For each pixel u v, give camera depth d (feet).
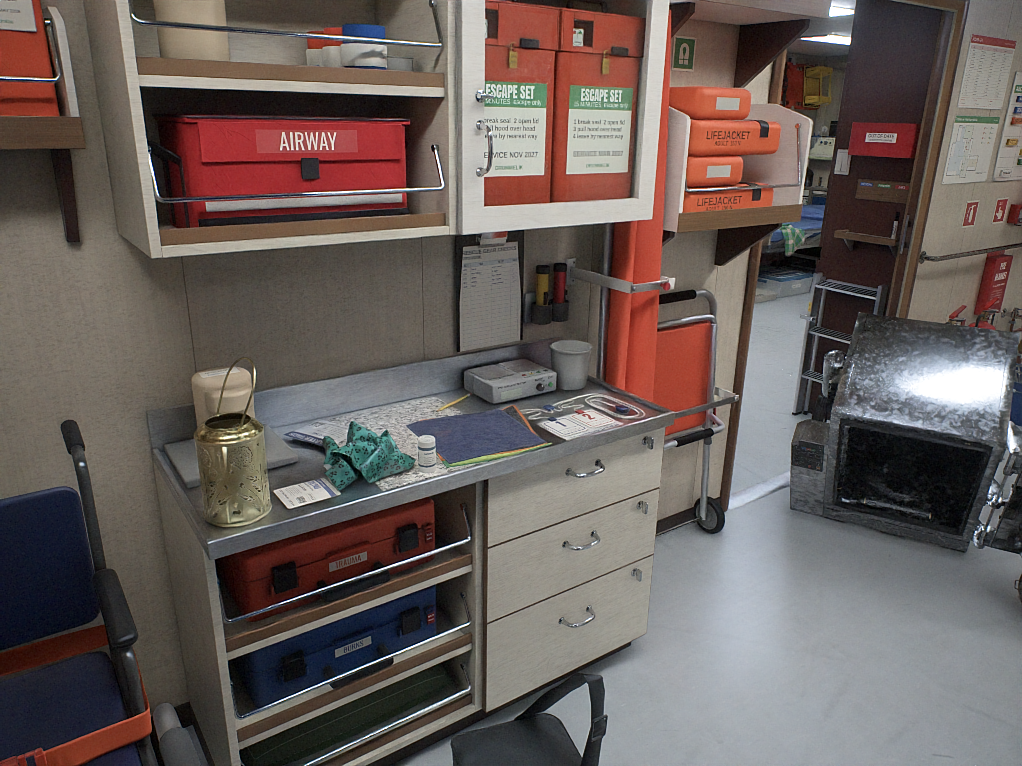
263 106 5.481
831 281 12.996
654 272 7.178
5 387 5.091
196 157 4.452
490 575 6.010
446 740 6.502
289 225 4.786
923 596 8.624
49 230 4.984
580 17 5.646
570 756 4.991
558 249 7.486
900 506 9.629
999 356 8.466
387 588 5.592
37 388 5.203
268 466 5.466
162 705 3.104
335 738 5.899
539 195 5.887
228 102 5.340
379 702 6.094
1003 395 8.141
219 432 4.556
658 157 6.826
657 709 6.893
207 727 5.855
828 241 13.055
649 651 7.640
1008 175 12.332
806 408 13.861
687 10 6.527
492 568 6.001
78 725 4.458
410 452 5.783
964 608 8.426
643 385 7.561
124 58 3.991
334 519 4.922
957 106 10.966
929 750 6.505
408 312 6.711
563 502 6.258
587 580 6.720
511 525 5.988
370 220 5.091
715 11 7.025
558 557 6.413
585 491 6.375
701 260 8.742
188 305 5.620
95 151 5.007
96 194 5.080
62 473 5.447
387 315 6.599
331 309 6.283
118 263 5.273
